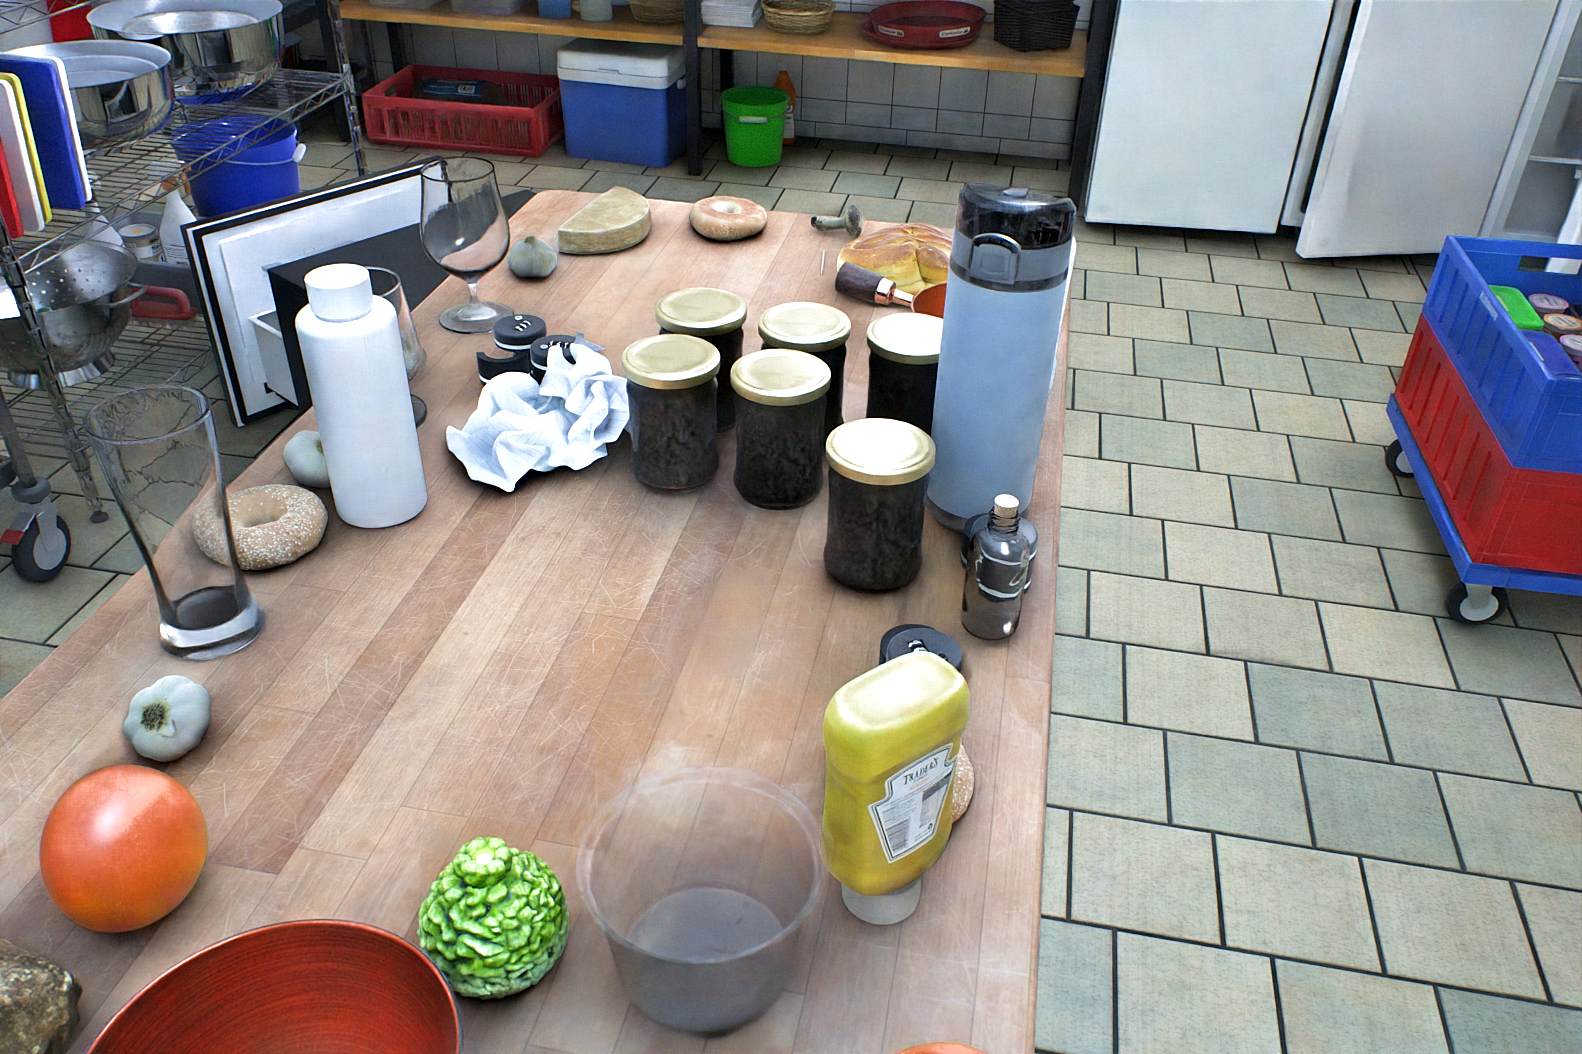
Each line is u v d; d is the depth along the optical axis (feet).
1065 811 6.147
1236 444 9.083
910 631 2.563
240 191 9.706
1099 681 6.936
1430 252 11.803
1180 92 11.460
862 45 12.449
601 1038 1.962
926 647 2.529
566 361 3.490
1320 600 7.605
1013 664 2.717
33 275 8.566
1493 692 6.956
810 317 3.295
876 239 4.245
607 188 12.971
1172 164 11.832
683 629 2.782
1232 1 10.990
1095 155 11.907
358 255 7.713
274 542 2.879
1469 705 6.862
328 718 2.522
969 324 2.788
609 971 2.061
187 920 2.118
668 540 3.056
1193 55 11.270
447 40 14.689
